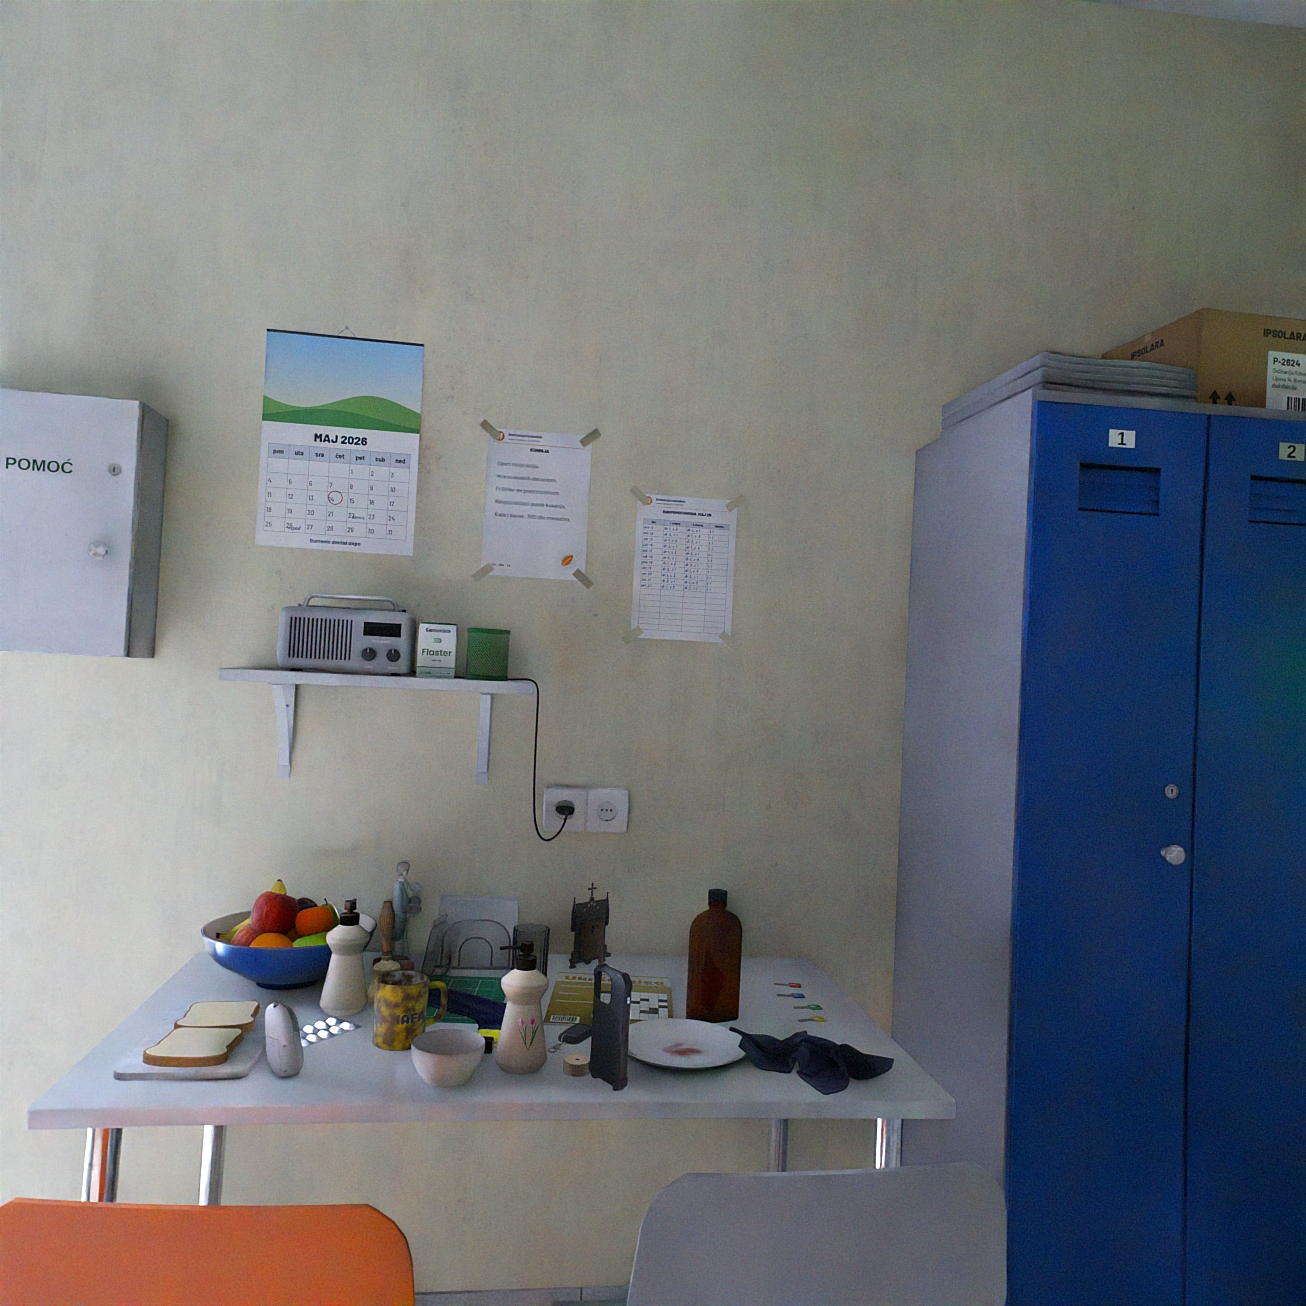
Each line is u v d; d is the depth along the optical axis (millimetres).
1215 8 2273
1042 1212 1655
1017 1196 1650
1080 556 1688
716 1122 2103
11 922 1935
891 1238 1032
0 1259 900
